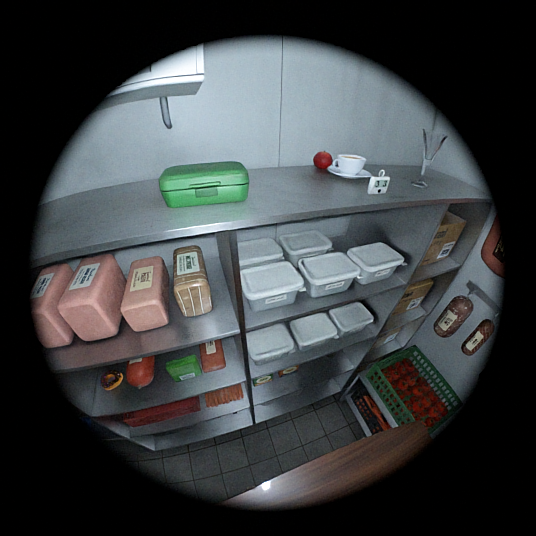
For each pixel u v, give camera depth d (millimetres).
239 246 865
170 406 1121
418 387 1127
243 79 613
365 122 825
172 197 453
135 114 576
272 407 1473
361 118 809
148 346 610
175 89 412
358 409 1433
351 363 1351
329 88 702
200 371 891
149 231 388
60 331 543
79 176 618
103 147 597
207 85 594
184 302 644
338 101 742
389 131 881
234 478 1205
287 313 719
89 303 521
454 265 952
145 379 813
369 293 799
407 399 1157
